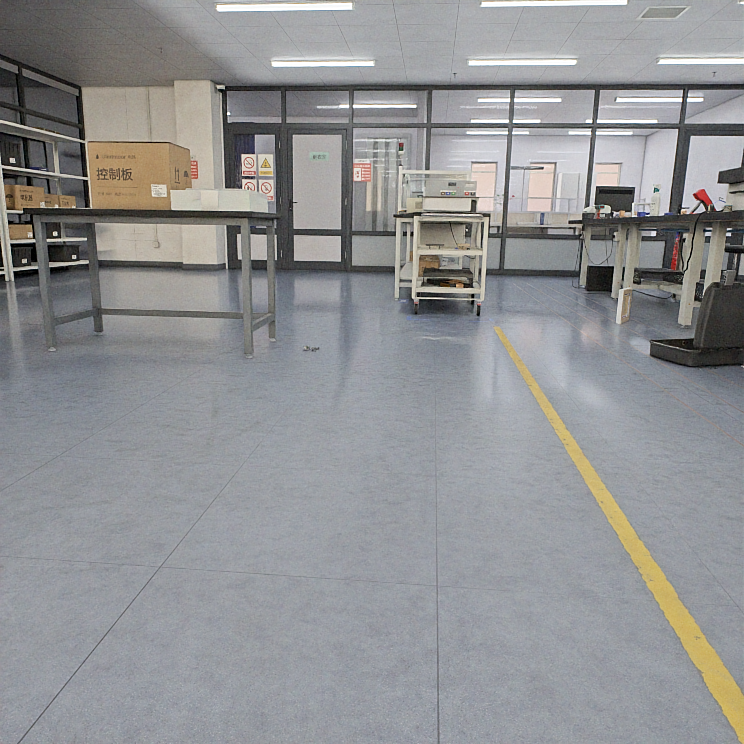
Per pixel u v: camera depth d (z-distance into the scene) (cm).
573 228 1035.3
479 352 356.6
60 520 148.0
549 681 98.0
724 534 146.6
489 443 205.9
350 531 145.0
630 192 749.4
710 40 671.2
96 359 321.7
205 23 642.7
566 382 289.9
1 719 88.7
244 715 90.2
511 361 333.8
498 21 621.2
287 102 1049.7
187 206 320.4
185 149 343.3
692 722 90.3
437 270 543.9
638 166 1363.4
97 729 87.2
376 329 430.2
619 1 551.9
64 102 960.4
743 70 793.0
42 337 379.9
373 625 111.0
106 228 997.6
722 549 139.6
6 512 151.6
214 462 185.5
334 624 111.1
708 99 969.8
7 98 967.4
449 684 97.0
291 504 158.5
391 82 891.5
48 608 114.3
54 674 97.7
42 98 962.2
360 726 88.5
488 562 132.6
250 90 932.6
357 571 128.3
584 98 977.9
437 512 155.4
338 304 563.6
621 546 140.2
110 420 223.2
